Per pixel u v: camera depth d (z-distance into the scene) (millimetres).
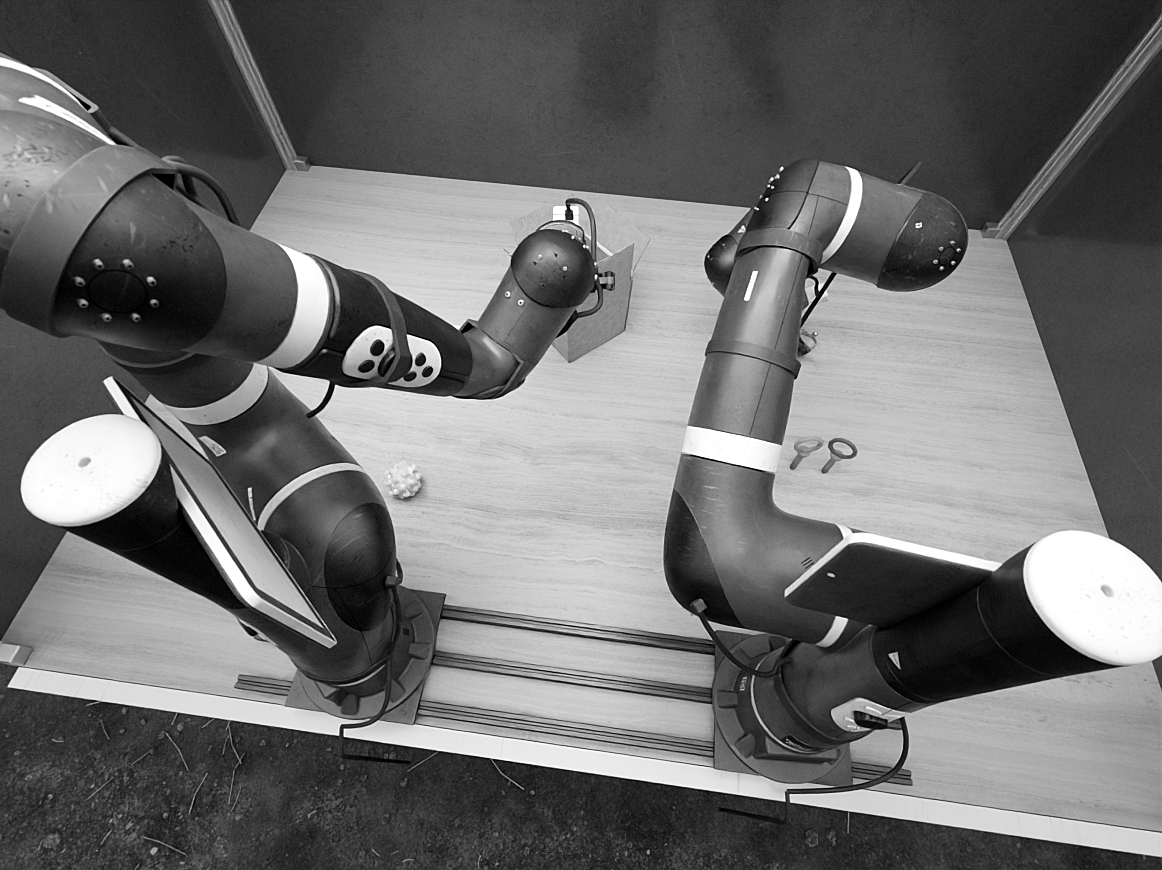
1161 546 947
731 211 1472
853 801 840
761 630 622
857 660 561
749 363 595
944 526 1052
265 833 1427
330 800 1460
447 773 1498
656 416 1161
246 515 575
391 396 1175
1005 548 1033
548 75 1263
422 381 533
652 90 1262
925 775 855
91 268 292
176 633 939
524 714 887
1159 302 1003
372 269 1351
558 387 1192
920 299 1331
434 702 876
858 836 1444
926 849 1433
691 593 616
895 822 1460
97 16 965
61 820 1433
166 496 397
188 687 899
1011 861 1424
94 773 1483
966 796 843
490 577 993
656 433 1141
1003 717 896
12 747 1510
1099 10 1044
